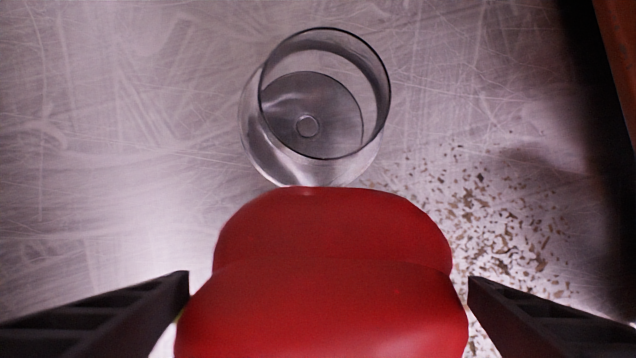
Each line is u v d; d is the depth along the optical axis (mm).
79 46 267
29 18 265
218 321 120
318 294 122
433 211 283
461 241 284
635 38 263
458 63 285
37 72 265
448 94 285
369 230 134
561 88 291
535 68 289
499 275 285
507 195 287
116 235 267
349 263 130
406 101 282
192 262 270
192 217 271
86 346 85
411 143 282
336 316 120
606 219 292
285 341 116
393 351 122
